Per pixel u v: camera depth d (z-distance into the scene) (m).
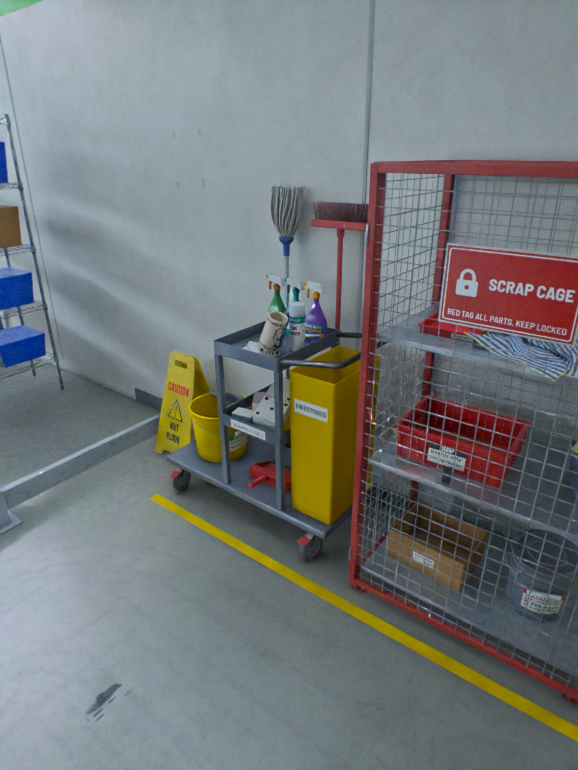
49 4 2.867
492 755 1.497
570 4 1.473
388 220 2.067
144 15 2.471
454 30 1.685
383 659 1.801
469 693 1.678
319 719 1.607
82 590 2.099
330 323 2.423
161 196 2.837
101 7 2.628
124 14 2.548
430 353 2.117
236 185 2.485
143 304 3.283
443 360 2.130
